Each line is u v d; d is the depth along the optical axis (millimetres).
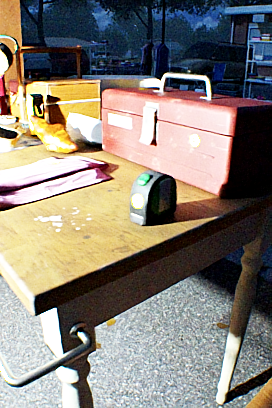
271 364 1123
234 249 678
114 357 1157
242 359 1148
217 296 1474
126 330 1280
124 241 427
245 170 569
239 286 803
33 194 548
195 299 1456
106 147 807
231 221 520
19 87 1070
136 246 416
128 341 1228
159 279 544
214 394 1018
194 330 1284
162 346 1208
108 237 435
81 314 433
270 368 1107
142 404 986
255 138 557
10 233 439
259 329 1284
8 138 805
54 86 984
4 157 769
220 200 553
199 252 595
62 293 345
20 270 363
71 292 353
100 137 853
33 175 588
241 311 817
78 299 421
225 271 1651
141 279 513
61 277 354
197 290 1513
